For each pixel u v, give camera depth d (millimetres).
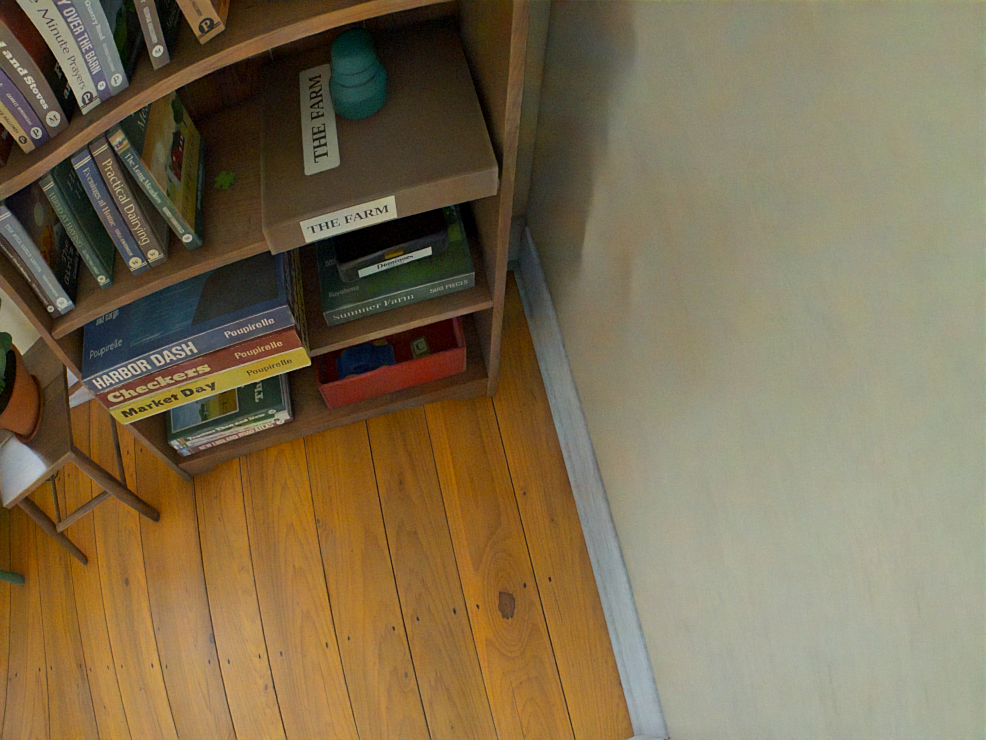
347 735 1111
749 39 441
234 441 1217
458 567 1251
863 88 320
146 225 648
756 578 619
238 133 796
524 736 1136
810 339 462
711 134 548
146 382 843
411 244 959
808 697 516
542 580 1252
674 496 828
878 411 383
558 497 1314
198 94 769
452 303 1036
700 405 699
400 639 1191
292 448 1314
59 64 417
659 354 794
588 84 833
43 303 639
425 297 1022
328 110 749
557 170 1074
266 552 1231
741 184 518
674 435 792
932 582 320
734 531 660
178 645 1132
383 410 1278
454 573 1246
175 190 656
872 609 405
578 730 1145
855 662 429
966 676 271
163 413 1158
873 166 336
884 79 294
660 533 907
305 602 1201
